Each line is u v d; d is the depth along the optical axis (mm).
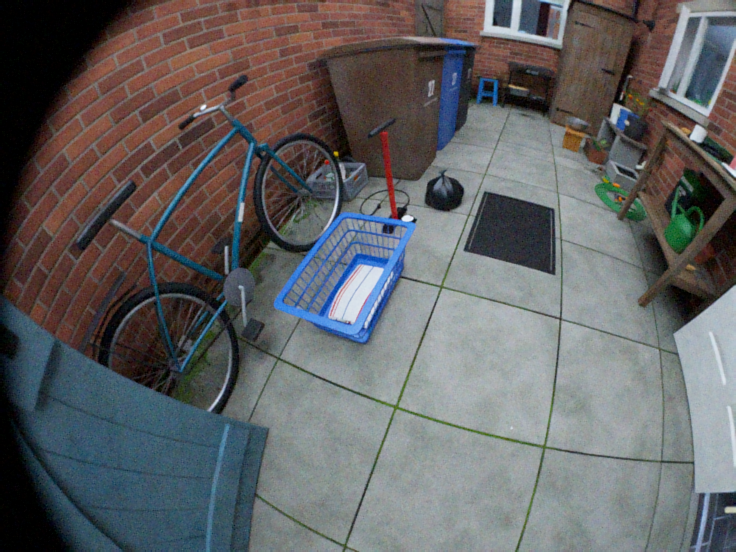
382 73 1025
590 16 1281
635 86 1739
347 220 1485
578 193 1738
